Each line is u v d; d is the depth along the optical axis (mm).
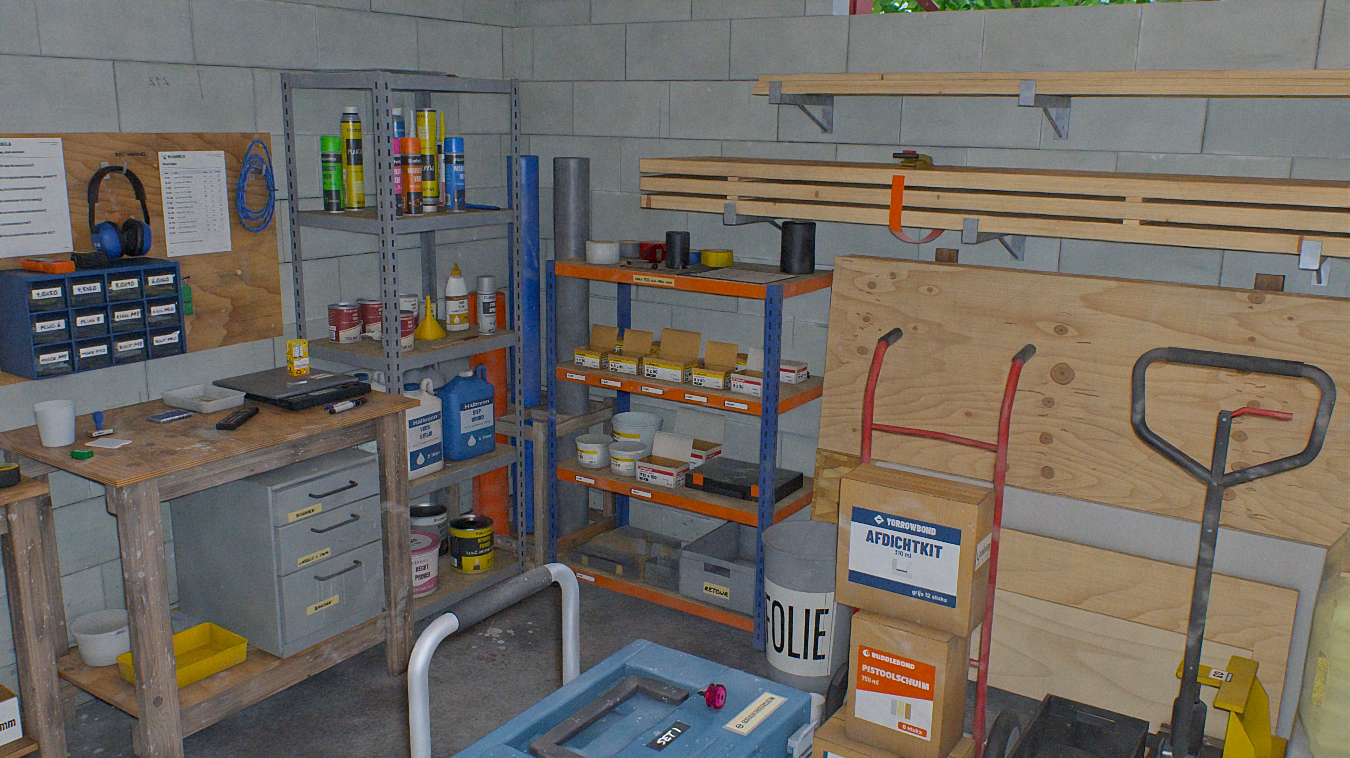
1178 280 3138
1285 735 2935
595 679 1499
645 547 4218
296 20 3479
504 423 4063
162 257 3201
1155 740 2745
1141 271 3188
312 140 3593
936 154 3457
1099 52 3142
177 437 2879
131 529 2618
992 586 2760
